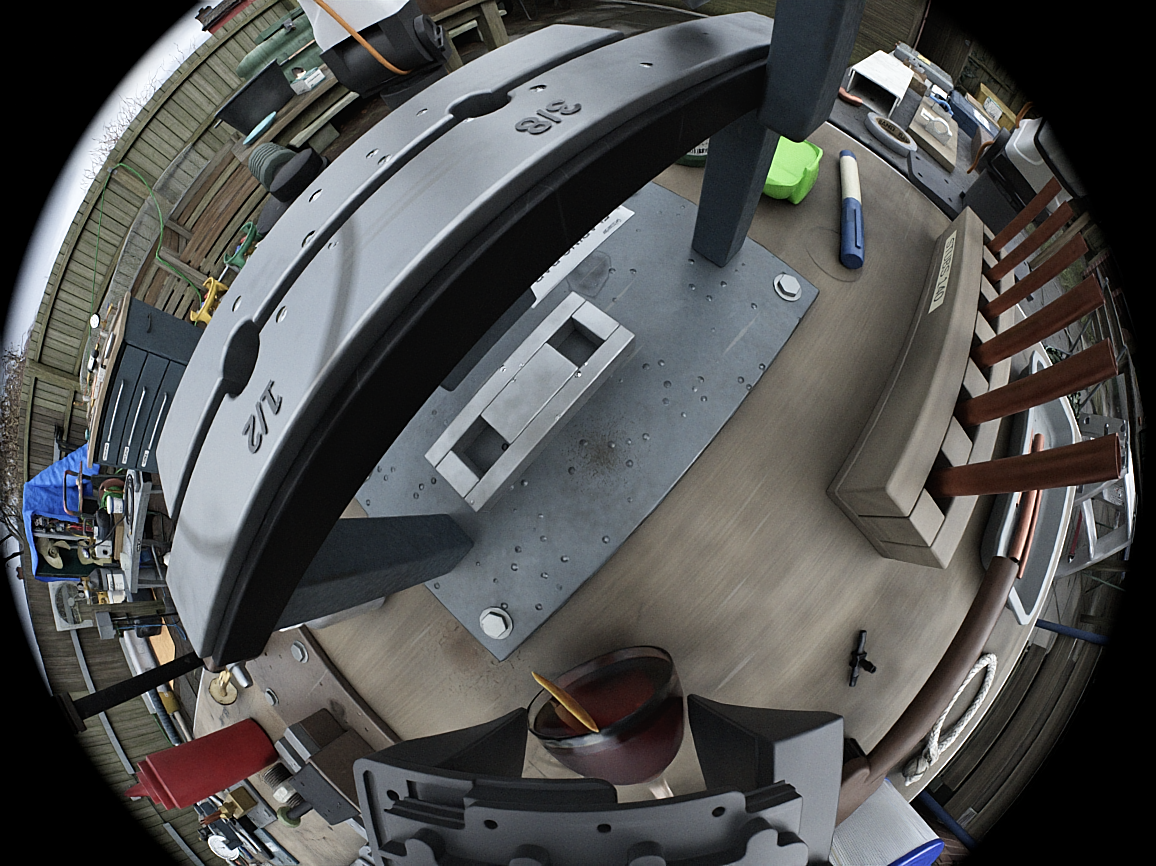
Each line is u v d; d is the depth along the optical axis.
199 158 1.200
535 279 0.059
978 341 0.103
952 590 0.130
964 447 0.098
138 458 0.793
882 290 0.166
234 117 0.460
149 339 0.682
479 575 0.174
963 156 0.194
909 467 0.104
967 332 0.103
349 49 0.114
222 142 1.291
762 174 0.112
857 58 0.934
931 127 0.182
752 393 0.173
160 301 1.276
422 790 0.051
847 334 0.167
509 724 0.102
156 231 1.274
